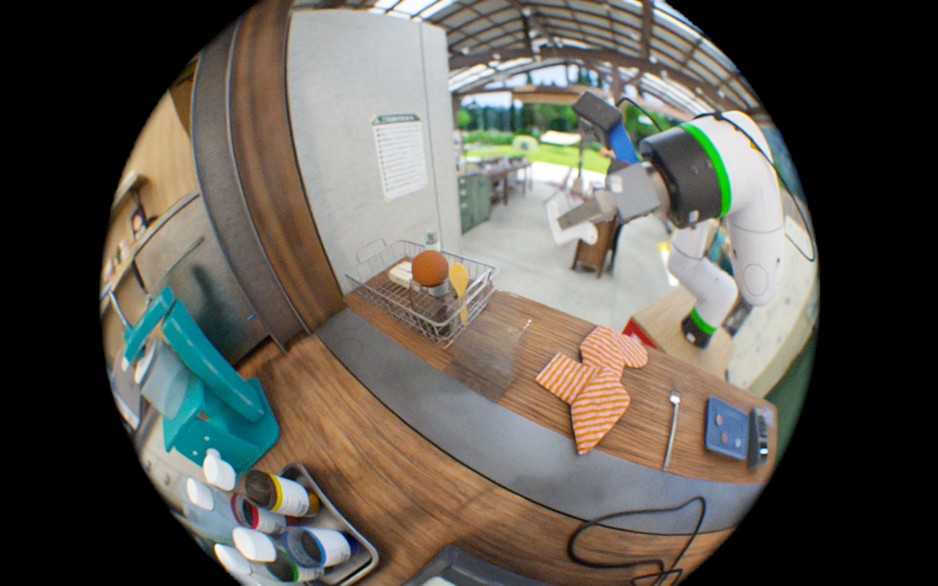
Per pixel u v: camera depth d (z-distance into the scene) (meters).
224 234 0.259
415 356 0.420
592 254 1.961
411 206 0.796
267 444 0.242
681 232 0.435
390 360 0.415
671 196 0.128
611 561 0.090
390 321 0.497
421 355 0.421
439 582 0.077
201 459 0.106
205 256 0.254
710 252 1.589
